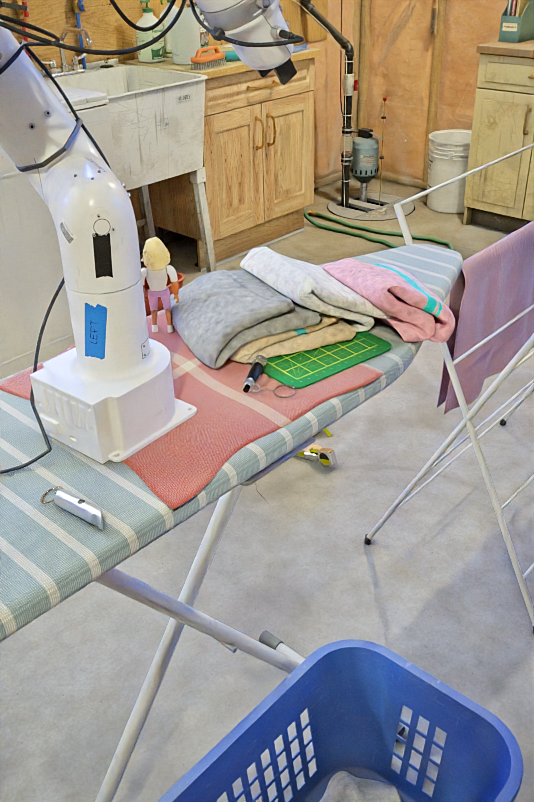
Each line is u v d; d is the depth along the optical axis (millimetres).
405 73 4372
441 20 4114
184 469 835
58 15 3099
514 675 1665
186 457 853
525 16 3581
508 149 3700
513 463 2300
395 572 1933
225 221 3515
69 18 3137
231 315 1011
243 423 908
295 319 1028
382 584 1899
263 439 880
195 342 1019
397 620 1802
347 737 1466
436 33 4130
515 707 1598
